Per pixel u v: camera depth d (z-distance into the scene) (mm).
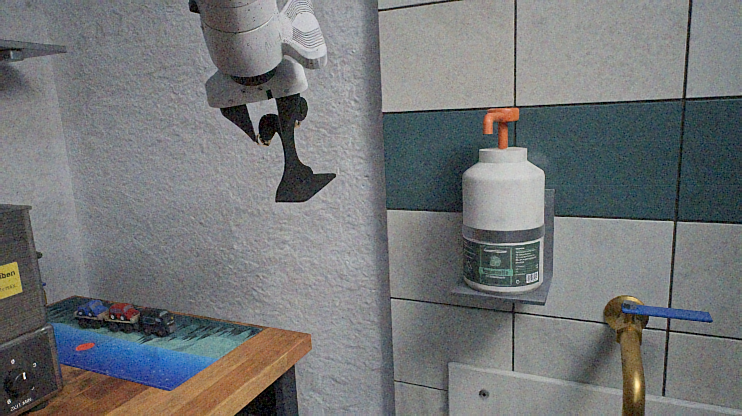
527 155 684
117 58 1005
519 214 600
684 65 592
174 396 685
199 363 773
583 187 662
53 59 1072
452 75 705
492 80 684
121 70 1009
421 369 817
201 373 744
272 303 964
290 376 854
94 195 1115
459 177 729
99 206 1116
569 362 715
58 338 889
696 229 618
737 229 600
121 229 1103
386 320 866
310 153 868
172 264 1051
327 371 937
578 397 705
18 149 1033
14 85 1016
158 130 1003
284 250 929
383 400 898
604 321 684
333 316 911
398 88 741
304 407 976
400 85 739
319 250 897
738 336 621
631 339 576
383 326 870
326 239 888
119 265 1121
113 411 656
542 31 647
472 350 773
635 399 495
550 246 690
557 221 684
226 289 1004
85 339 880
